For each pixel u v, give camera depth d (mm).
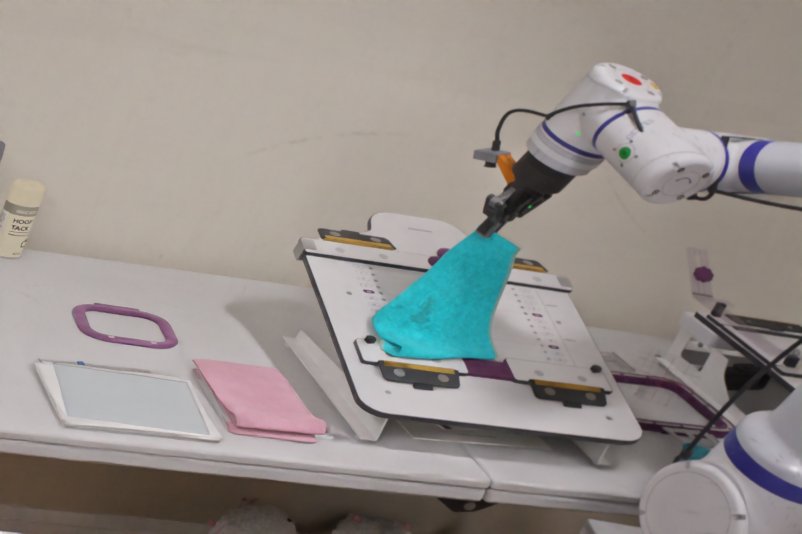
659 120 2278
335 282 2677
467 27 2923
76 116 2890
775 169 2242
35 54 2820
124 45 2837
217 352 2697
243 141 2966
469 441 2573
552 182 2423
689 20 2986
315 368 2696
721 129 3115
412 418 2454
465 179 3079
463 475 2456
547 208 3140
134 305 2811
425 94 2977
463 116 3012
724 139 2298
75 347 2590
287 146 2986
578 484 2516
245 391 2525
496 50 2955
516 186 2445
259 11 2845
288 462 2381
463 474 2460
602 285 3251
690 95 3066
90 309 2739
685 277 3275
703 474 2091
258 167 2997
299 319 2921
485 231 2521
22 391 2398
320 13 2865
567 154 2374
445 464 2479
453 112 3005
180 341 2706
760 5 2993
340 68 2924
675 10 2971
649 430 2785
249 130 2957
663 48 3007
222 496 3359
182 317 2808
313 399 2602
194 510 3365
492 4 2908
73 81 2856
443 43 2931
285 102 2941
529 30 2945
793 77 3082
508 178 2480
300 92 2936
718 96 3077
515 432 2502
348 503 3422
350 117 2976
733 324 3009
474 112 3011
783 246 3277
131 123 2914
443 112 3001
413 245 2830
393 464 2440
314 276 2675
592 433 2535
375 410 2441
